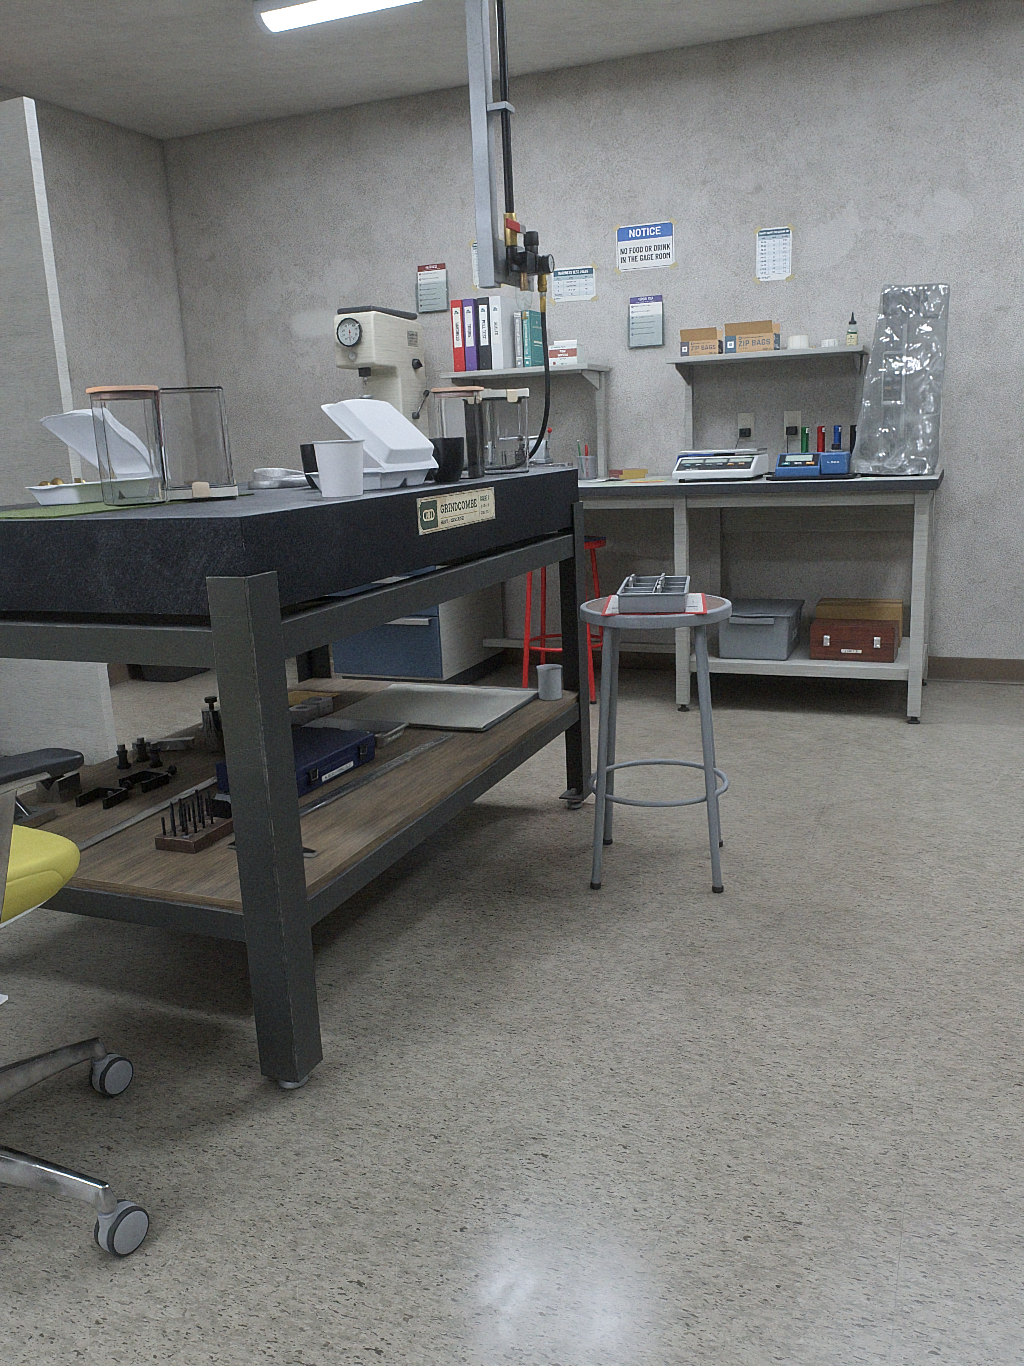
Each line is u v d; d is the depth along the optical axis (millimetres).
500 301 4494
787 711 4108
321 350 5191
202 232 5288
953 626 4405
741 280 4410
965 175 4030
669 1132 1687
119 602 1731
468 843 2924
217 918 1801
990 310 4100
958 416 4224
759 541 4621
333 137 4926
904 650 4163
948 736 3696
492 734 2707
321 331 5168
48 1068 1732
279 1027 1796
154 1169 1652
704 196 4390
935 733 3738
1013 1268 1383
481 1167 1625
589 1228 1490
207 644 1681
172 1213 1555
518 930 2399
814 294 4319
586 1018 2027
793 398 4439
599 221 4569
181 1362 1297
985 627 4361
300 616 1774
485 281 2597
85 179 4816
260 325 5284
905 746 3606
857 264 4236
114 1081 1833
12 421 3552
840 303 4291
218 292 5330
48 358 3431
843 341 4319
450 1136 1701
